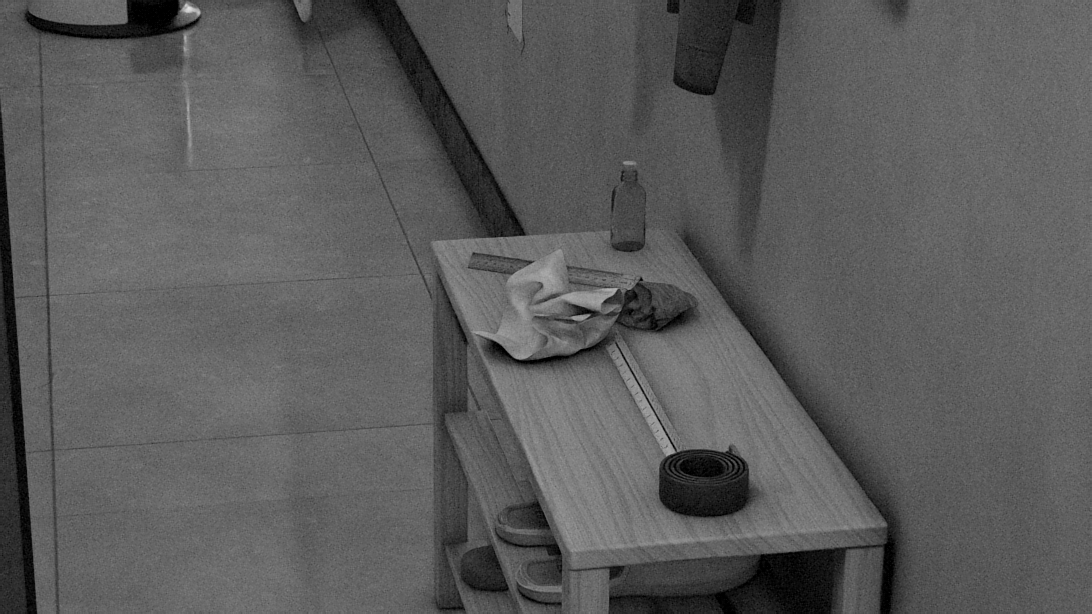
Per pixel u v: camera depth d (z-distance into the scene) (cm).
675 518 223.6
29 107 496.7
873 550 223.9
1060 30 180.9
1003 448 197.3
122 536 321.7
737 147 270.2
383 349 381.2
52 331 386.7
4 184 201.6
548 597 250.5
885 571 228.6
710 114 280.7
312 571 313.2
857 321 232.3
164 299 399.8
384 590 308.7
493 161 426.2
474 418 293.3
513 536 262.4
